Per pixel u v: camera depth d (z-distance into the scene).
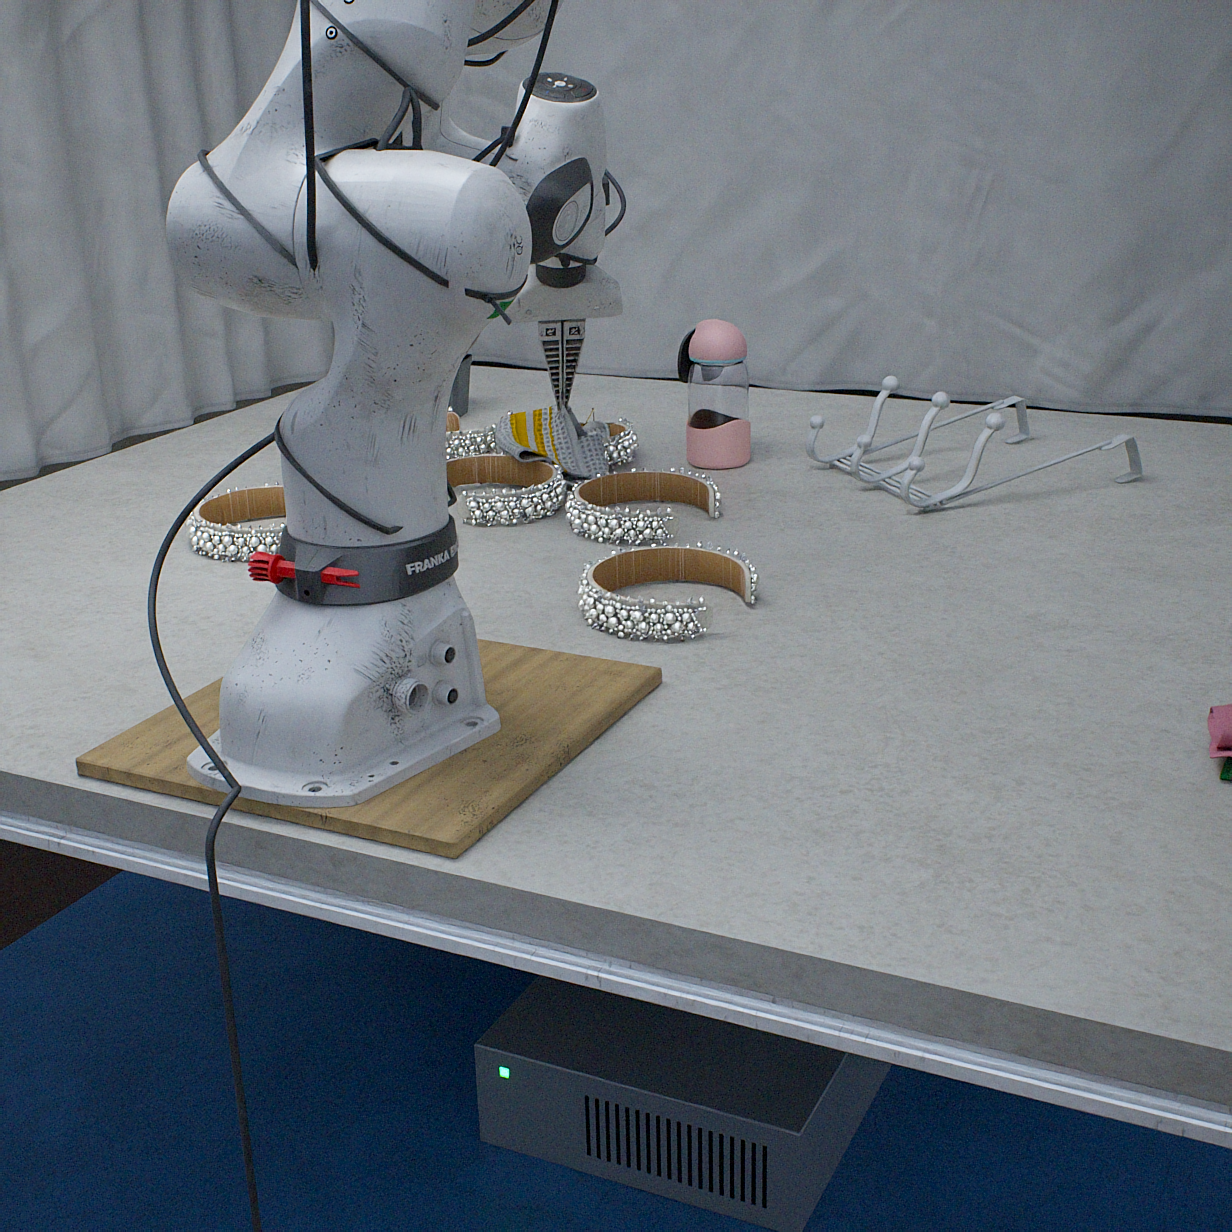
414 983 1.798
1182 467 1.779
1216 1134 0.827
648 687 1.222
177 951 1.871
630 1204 1.457
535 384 2.253
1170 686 1.217
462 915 0.988
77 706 1.230
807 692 1.222
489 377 2.303
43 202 1.818
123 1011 1.760
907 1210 1.441
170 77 1.988
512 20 1.239
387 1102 1.602
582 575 1.385
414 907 1.003
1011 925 0.908
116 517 1.697
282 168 1.022
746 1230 1.423
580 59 2.166
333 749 1.045
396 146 1.055
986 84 1.963
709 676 1.256
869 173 2.076
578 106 1.483
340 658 1.057
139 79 1.923
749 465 1.830
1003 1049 0.853
